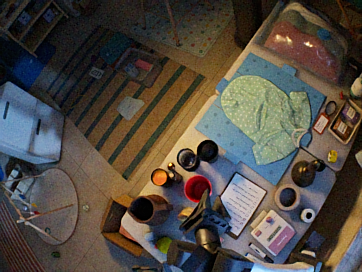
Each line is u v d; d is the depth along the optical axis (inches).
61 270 73.27
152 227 39.10
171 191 40.10
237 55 77.76
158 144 76.51
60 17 115.86
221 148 39.73
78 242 74.71
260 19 64.76
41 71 112.58
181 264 15.59
